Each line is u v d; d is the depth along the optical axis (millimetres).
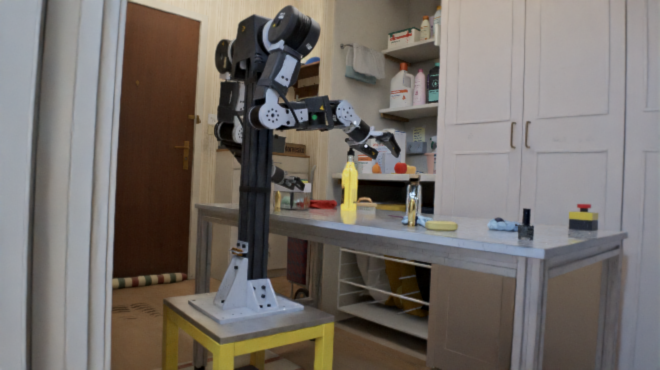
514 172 1724
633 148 1419
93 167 650
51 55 606
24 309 544
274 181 1561
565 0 1593
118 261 3135
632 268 1407
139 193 3228
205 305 1125
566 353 1548
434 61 2849
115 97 672
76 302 626
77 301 627
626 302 1415
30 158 546
